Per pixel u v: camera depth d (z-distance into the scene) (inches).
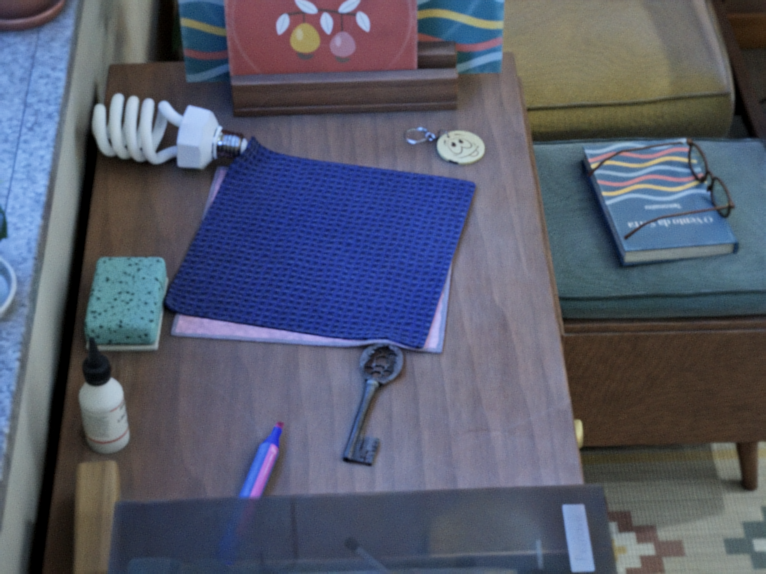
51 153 52.74
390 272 60.79
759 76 119.25
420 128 67.09
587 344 83.01
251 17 65.62
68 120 63.57
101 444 54.59
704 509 90.73
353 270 60.92
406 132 66.98
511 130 67.06
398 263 61.13
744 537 89.32
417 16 67.27
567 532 44.75
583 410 86.03
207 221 62.96
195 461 54.67
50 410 57.63
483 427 55.61
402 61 67.22
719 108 91.02
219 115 67.98
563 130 90.61
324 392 56.83
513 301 59.94
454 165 65.51
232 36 66.16
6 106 54.50
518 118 67.62
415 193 63.97
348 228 62.57
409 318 59.09
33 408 54.53
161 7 99.11
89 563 49.93
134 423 55.90
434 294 59.96
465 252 61.85
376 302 59.69
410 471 54.27
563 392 56.71
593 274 82.03
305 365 57.76
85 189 67.22
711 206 84.11
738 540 89.18
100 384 53.25
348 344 58.25
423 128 67.06
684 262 82.35
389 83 67.06
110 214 63.62
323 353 58.17
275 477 54.15
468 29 67.76
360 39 66.47
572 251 83.06
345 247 61.82
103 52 73.76
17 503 51.39
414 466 54.42
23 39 57.21
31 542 53.42
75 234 64.31
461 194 63.93
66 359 61.27
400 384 57.06
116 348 58.25
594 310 81.57
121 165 65.73
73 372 57.64
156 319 58.12
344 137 66.85
